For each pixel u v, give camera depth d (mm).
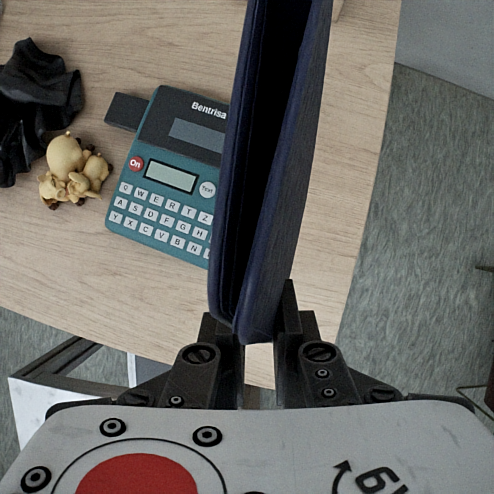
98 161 425
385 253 1171
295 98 51
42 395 499
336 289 445
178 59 433
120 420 70
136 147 394
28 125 426
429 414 69
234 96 52
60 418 70
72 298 461
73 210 452
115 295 458
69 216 453
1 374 1271
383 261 1173
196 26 429
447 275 1166
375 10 416
